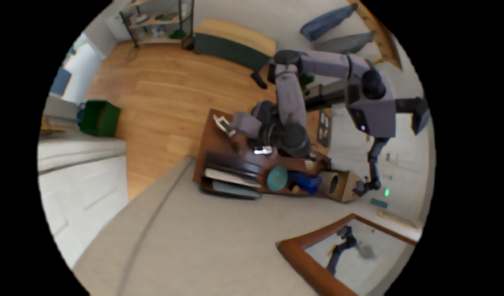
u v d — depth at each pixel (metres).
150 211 0.182
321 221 0.340
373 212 0.409
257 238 0.226
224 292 0.080
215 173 0.414
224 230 0.235
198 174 0.479
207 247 0.167
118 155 0.831
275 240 0.224
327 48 0.579
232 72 1.227
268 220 0.324
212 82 1.180
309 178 0.451
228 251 0.170
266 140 0.279
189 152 1.214
